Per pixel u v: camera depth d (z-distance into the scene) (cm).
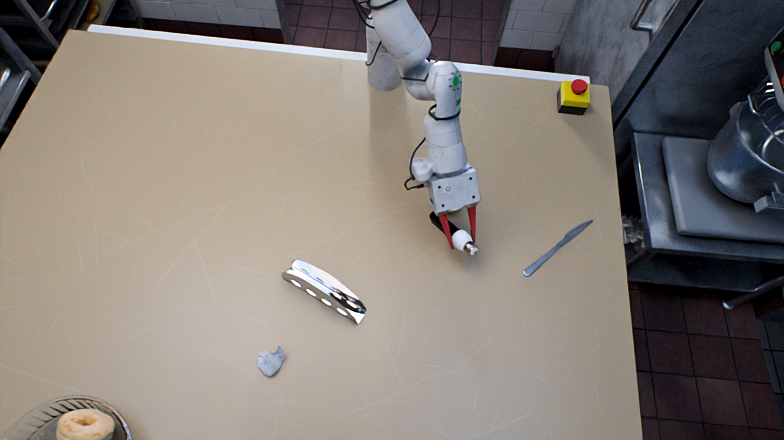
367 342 105.8
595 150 129.0
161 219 117.7
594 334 107.5
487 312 109.2
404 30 81.9
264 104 133.5
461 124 131.8
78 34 143.4
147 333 105.7
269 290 110.4
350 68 139.7
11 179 121.7
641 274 176.4
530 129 131.6
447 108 91.4
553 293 111.4
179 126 129.7
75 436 87.2
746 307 191.7
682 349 184.0
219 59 140.3
